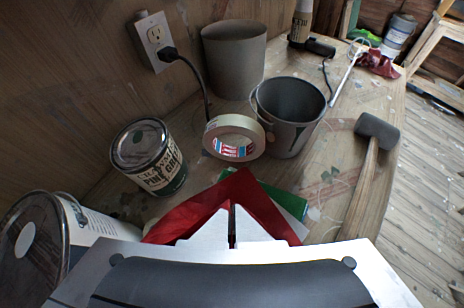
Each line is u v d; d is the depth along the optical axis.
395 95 0.411
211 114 0.433
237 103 0.443
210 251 0.063
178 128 0.423
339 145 0.349
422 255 0.812
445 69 1.368
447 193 0.967
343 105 0.406
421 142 1.243
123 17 0.226
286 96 0.327
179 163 0.304
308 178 0.322
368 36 1.504
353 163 0.324
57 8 0.149
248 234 0.093
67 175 0.298
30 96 0.181
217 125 0.269
